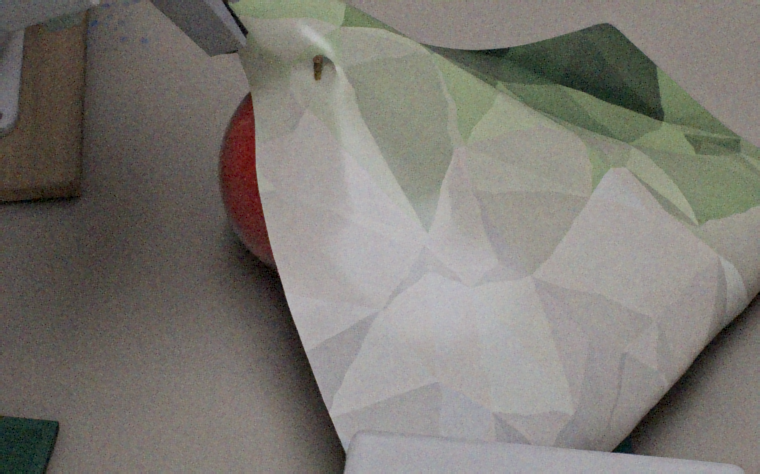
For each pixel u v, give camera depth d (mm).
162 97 741
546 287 600
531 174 623
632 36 761
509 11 773
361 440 434
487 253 605
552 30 765
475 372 580
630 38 760
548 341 589
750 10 771
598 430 583
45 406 635
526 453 430
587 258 608
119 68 753
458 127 624
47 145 710
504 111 635
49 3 530
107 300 668
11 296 670
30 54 746
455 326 591
